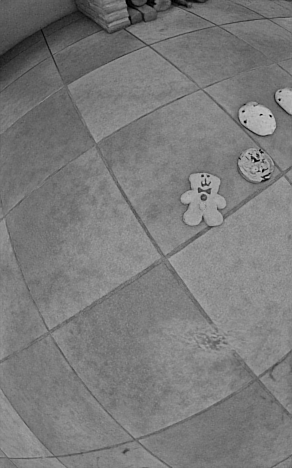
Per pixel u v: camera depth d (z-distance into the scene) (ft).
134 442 0.868
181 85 1.691
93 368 1.049
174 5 2.321
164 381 1.052
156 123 1.559
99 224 1.328
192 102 1.630
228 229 1.341
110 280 1.230
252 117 1.493
